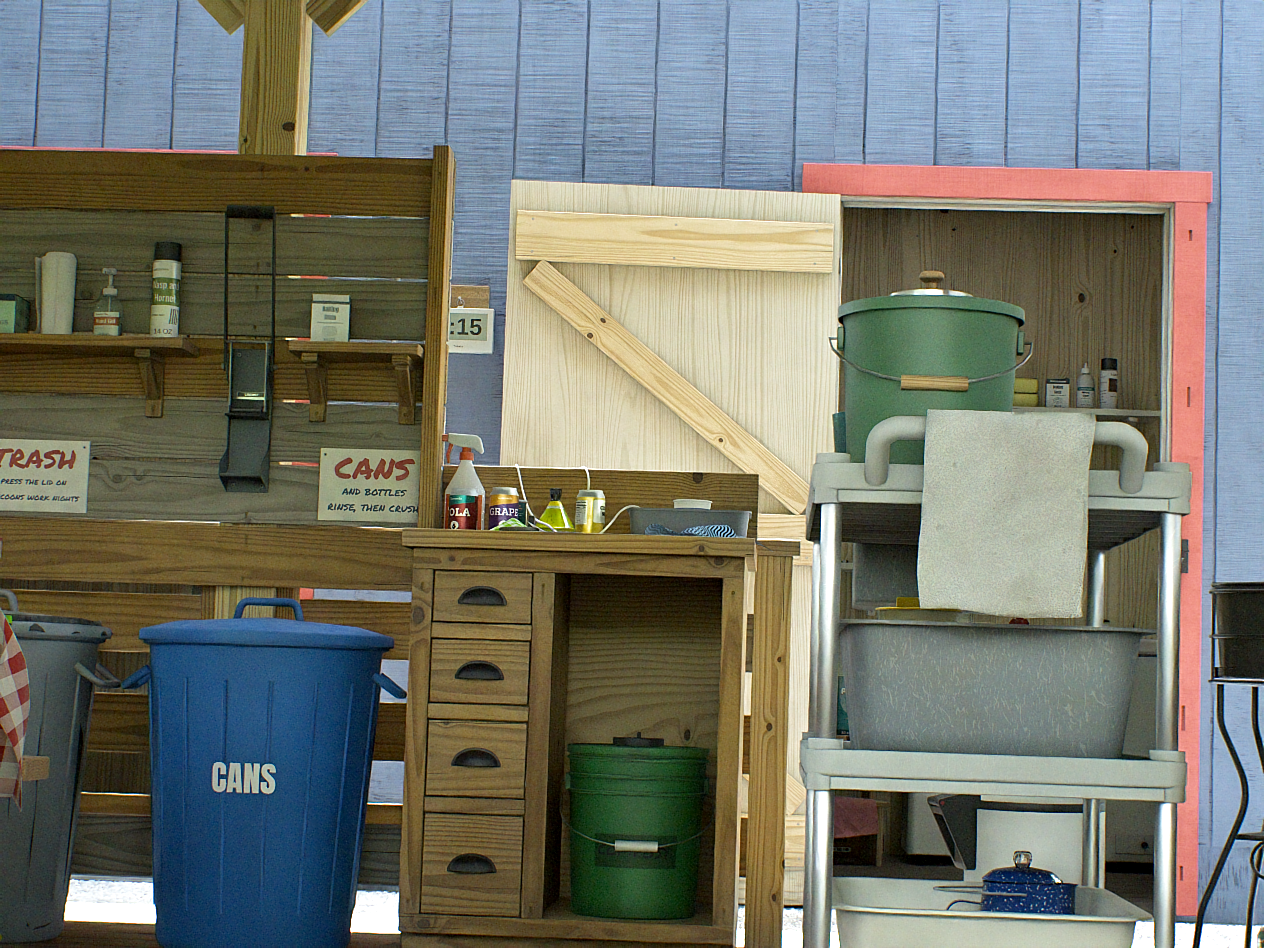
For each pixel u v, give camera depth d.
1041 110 7.146
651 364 6.999
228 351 5.851
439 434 5.748
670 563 5.194
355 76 7.270
